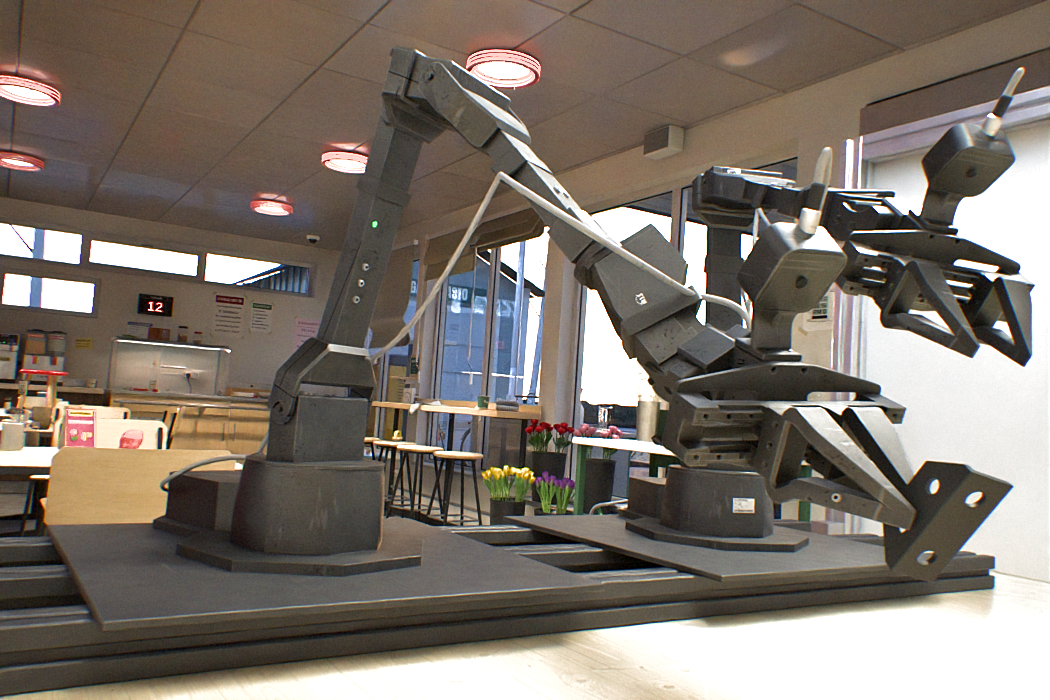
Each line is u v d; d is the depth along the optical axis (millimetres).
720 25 3341
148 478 2002
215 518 794
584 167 5353
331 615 613
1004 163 632
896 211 693
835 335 1445
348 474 726
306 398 738
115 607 538
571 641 700
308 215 7410
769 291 491
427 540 871
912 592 998
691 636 743
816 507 3625
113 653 542
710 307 1070
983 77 3127
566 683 592
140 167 6165
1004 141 630
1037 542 1189
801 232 487
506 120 690
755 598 854
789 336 518
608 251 621
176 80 4356
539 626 711
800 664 680
